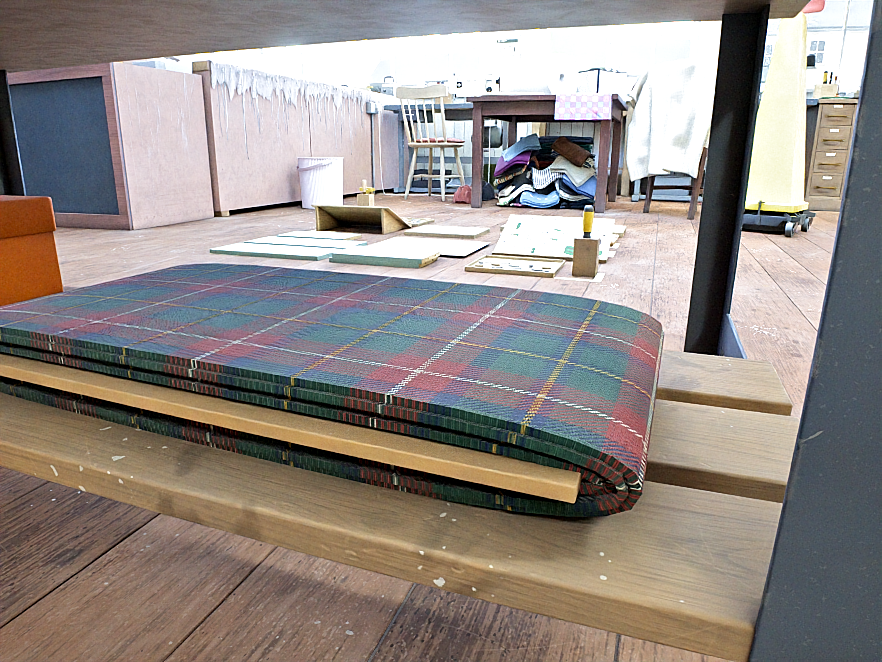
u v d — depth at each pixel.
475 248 2.320
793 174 2.812
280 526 0.264
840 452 0.173
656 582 0.221
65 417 0.357
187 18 0.657
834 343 0.165
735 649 0.203
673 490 0.283
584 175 3.973
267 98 3.799
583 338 0.365
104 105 2.818
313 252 2.189
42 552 0.565
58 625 0.476
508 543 0.245
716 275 0.695
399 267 1.997
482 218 3.478
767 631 0.195
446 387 0.280
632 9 0.614
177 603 0.505
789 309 1.482
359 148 5.042
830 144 4.144
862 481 0.172
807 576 0.186
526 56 5.708
